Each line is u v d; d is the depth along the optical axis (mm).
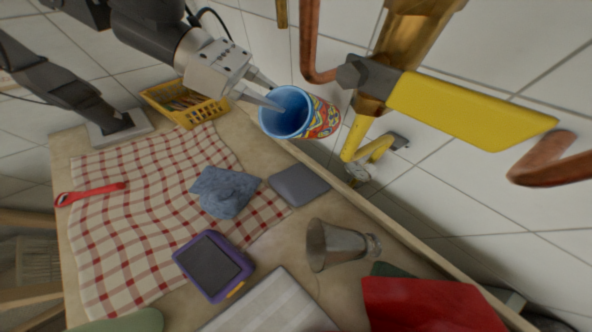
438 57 168
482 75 154
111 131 480
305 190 360
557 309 258
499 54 139
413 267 287
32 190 603
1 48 263
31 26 357
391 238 314
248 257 301
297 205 341
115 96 522
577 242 184
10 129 457
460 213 272
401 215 400
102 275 288
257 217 342
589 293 209
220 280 241
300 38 153
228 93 202
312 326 239
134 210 357
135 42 174
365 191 451
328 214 344
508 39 131
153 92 568
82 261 301
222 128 505
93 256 306
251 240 316
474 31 141
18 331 635
